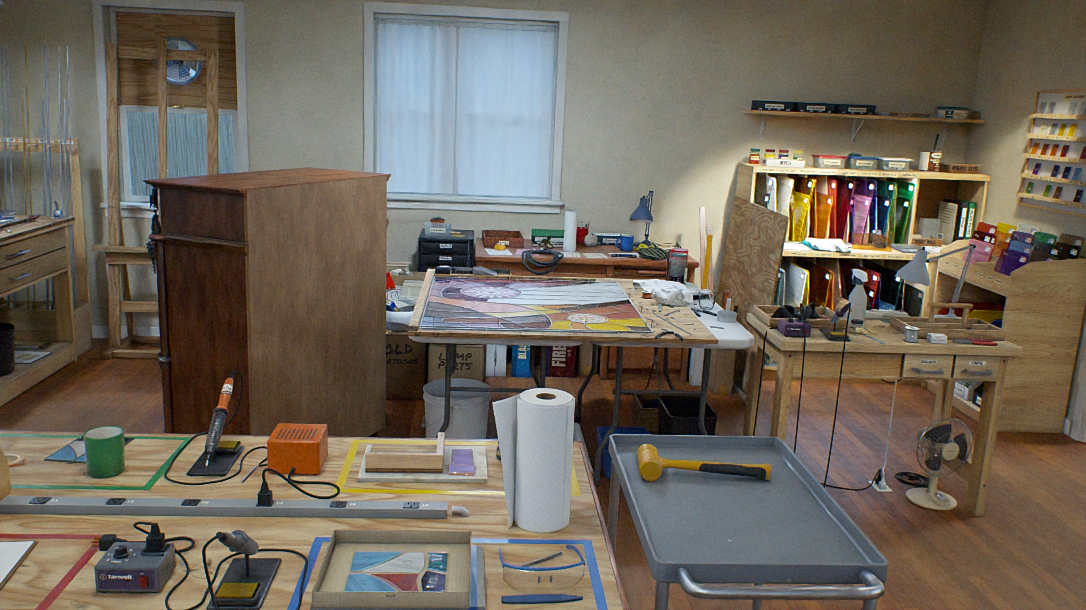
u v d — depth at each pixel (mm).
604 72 5791
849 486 4106
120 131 5798
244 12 5581
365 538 1761
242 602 1539
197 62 5764
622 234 5941
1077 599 3213
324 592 1534
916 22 5840
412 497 2008
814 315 3903
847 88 5907
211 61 5497
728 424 4847
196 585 1616
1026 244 4849
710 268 5728
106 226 5818
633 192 5974
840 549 1790
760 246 5331
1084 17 4882
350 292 3996
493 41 5755
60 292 5333
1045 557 3514
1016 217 5452
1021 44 5451
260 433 3550
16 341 5373
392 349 4932
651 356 5499
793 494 2038
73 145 5442
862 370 3682
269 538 1797
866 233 5813
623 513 3736
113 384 5063
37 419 4492
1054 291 4756
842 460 4412
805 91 5895
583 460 2262
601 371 5503
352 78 5706
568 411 1831
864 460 4424
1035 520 3838
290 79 5685
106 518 1850
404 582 1619
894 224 5773
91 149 5707
